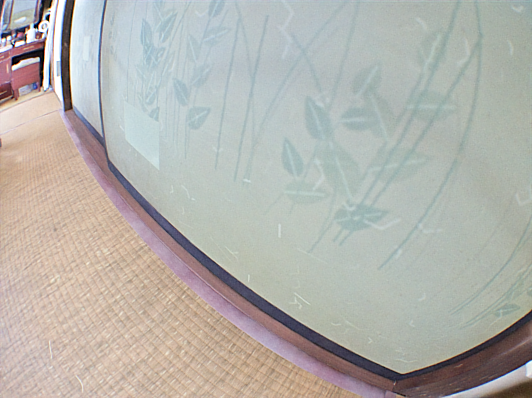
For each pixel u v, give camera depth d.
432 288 0.130
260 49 0.130
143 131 0.273
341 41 0.099
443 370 0.140
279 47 0.122
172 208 0.318
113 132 0.355
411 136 0.103
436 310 0.133
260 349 0.252
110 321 0.215
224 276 0.319
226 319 0.280
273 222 0.203
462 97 0.072
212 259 0.316
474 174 0.084
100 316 0.214
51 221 0.292
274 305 0.279
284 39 0.117
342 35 0.096
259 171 0.184
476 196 0.087
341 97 0.118
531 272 0.058
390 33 0.080
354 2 0.080
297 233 0.192
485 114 0.066
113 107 0.312
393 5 0.068
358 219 0.150
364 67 0.100
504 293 0.081
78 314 0.198
